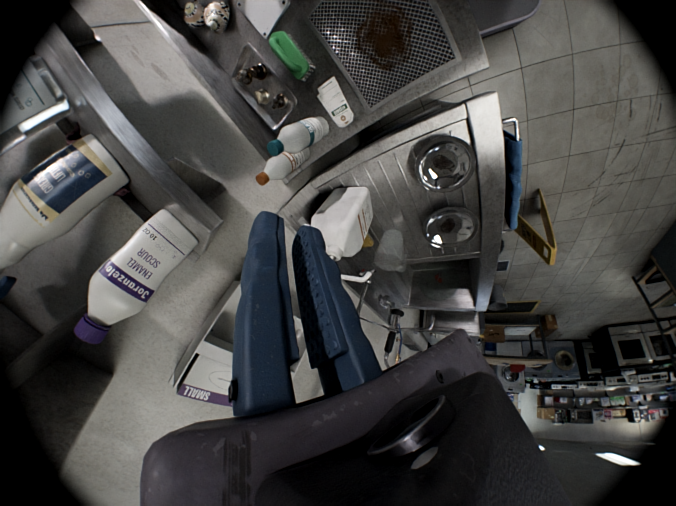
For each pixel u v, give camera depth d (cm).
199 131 30.9
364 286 72.7
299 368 46.9
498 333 217.6
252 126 41.3
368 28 19.7
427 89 26.3
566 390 222.4
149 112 20.5
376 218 62.8
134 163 8.7
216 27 19.3
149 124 21.1
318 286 5.9
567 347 192.7
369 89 30.1
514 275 152.9
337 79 30.5
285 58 24.3
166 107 23.4
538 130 58.3
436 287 111.4
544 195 82.1
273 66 30.4
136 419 12.6
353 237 44.9
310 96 35.5
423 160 38.0
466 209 41.8
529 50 32.6
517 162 28.7
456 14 13.0
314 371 51.3
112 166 9.6
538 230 102.8
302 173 60.1
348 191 52.7
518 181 31.6
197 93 29.0
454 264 109.3
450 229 52.6
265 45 25.9
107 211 16.2
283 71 31.2
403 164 43.0
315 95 35.0
